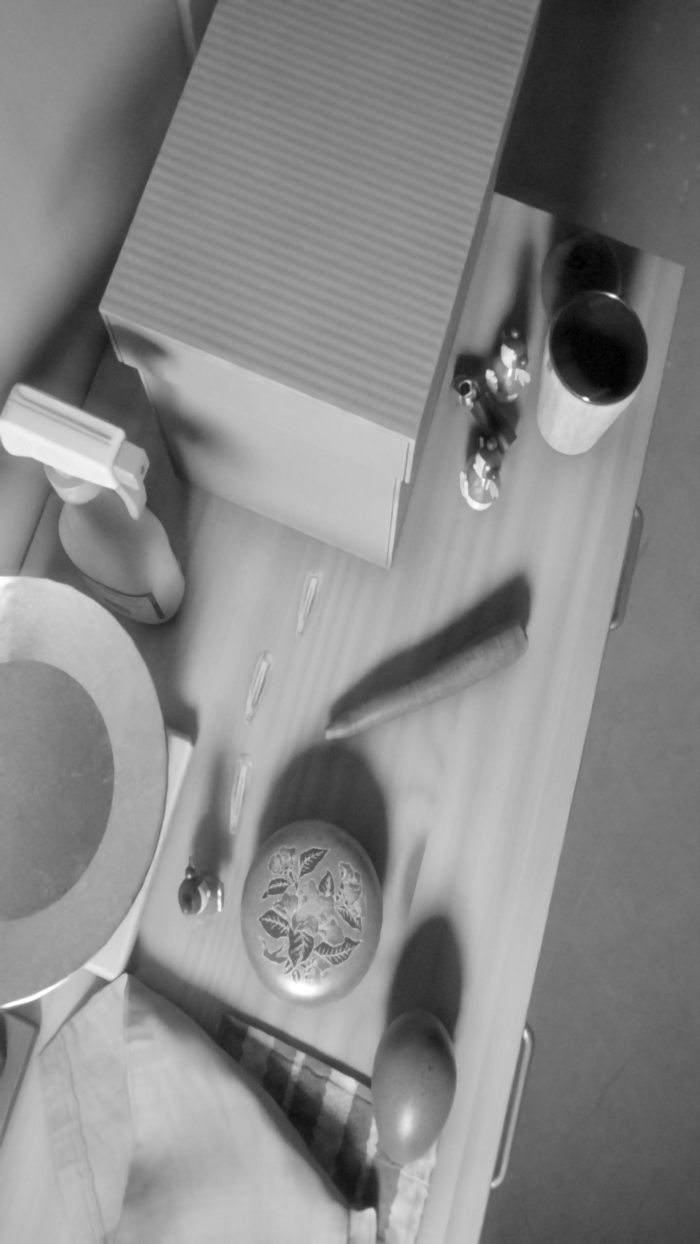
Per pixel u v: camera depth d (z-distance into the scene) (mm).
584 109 1864
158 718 490
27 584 507
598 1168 1398
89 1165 603
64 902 481
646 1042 1442
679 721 1565
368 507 626
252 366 519
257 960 599
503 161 1830
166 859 653
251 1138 586
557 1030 1444
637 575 1627
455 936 644
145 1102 601
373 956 609
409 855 657
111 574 610
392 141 557
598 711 1567
